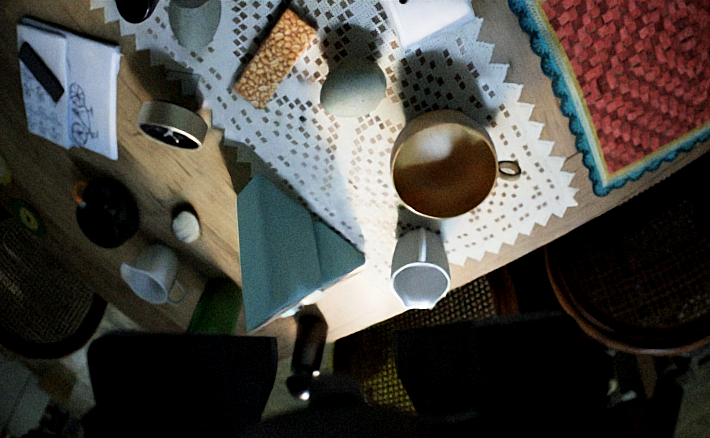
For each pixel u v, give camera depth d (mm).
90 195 521
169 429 71
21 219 641
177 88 459
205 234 614
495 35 395
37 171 562
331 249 552
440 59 416
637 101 415
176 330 811
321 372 2396
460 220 552
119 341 76
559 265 636
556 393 72
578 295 590
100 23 403
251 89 439
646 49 372
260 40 416
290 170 522
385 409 58
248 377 115
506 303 650
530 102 438
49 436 70
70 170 554
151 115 403
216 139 503
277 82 431
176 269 636
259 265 463
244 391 110
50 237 669
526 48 399
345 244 583
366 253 608
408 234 554
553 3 360
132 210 564
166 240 632
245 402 110
